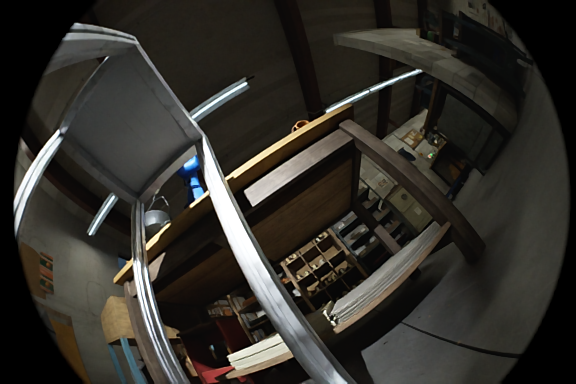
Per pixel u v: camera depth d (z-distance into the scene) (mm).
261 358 440
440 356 163
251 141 3122
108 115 282
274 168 756
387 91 3645
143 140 419
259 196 705
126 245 2742
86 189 1528
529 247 103
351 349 595
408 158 3374
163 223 938
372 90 3167
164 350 229
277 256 1198
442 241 538
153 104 370
